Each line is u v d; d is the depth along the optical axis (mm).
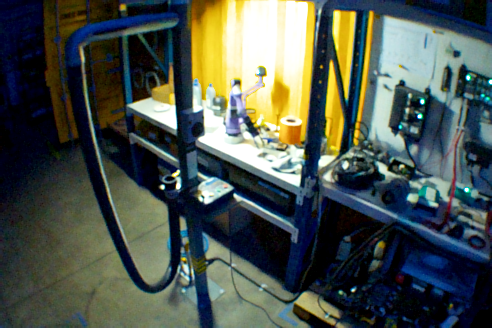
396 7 1115
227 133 2303
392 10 1133
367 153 1969
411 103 1698
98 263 2360
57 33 3258
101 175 1220
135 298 2098
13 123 5034
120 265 2378
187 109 1518
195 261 2009
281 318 2026
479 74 1369
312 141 1672
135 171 3371
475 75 1387
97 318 1868
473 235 1264
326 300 2159
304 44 2263
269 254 2606
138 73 3808
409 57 1683
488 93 1356
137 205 3114
